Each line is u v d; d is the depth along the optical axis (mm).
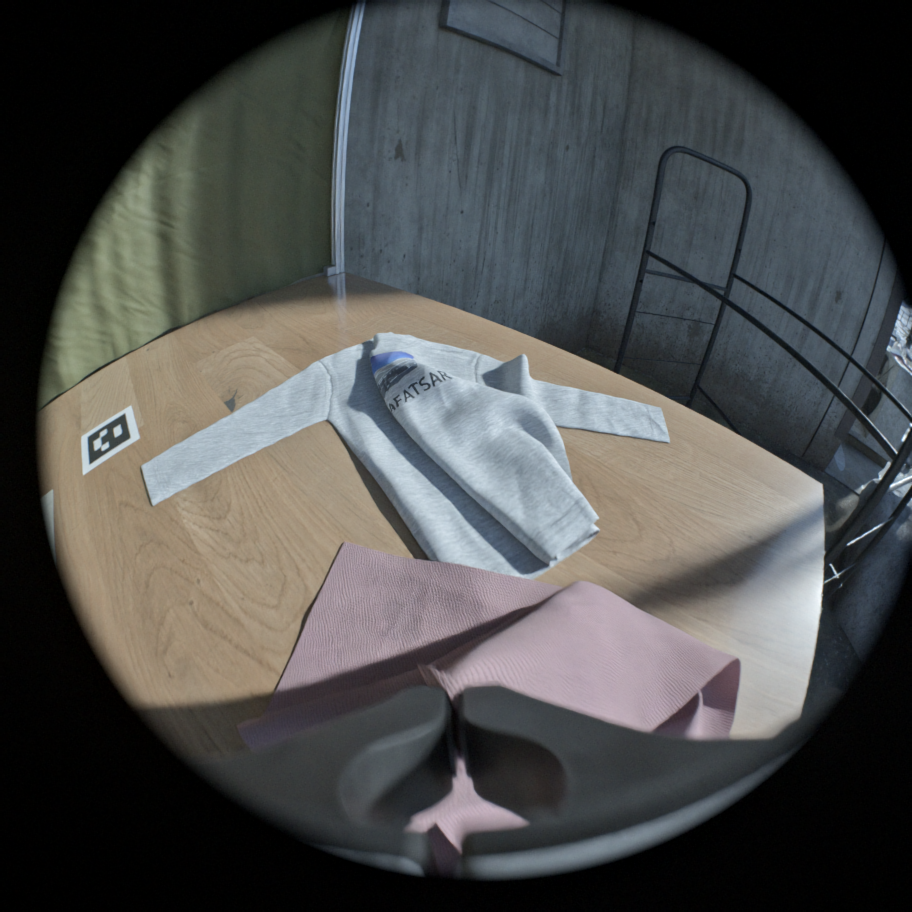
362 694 160
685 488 330
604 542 279
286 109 451
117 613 164
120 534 215
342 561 244
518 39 765
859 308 1195
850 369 1357
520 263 1434
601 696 127
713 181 1439
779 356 1635
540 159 1207
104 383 376
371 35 504
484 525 281
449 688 77
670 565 263
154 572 202
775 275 1468
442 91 751
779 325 1568
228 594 208
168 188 375
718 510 310
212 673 162
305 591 223
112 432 304
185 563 216
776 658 191
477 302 1340
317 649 193
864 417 512
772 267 1460
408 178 853
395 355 417
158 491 257
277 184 534
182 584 203
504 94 903
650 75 1276
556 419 390
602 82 1214
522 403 363
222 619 192
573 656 122
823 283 1296
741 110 1106
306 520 268
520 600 232
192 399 366
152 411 341
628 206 1803
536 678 99
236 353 451
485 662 89
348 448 333
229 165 440
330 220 672
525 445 333
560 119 1162
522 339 531
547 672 104
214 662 168
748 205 1199
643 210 1764
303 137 521
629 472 341
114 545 205
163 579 200
